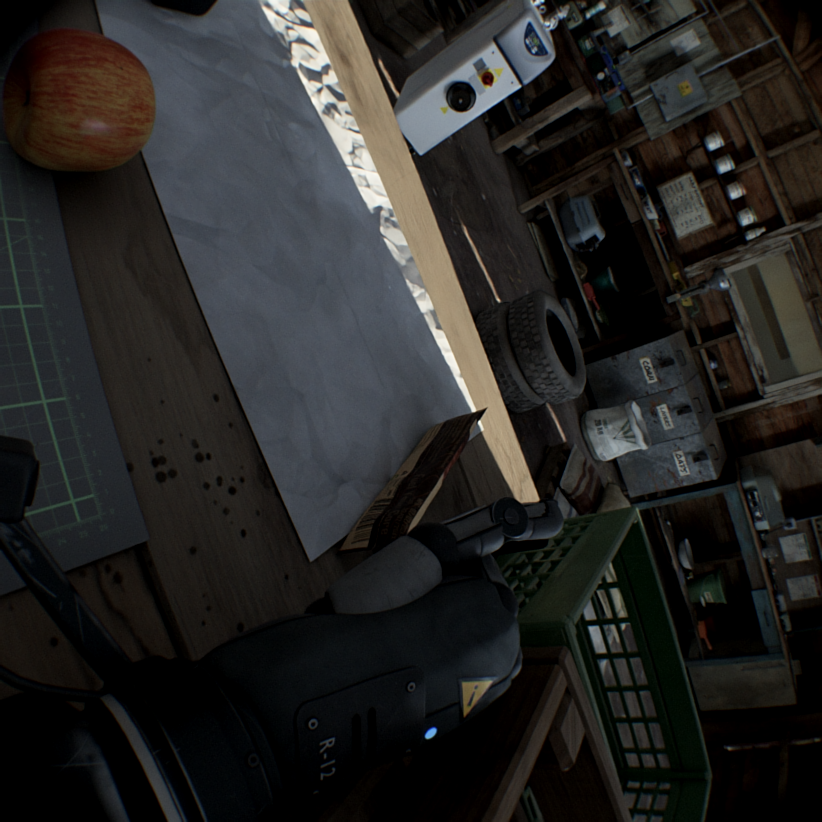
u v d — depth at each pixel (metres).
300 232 0.407
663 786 2.775
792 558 3.682
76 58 0.195
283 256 0.381
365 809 0.272
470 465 0.516
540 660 0.203
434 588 0.162
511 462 0.596
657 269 3.397
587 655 0.549
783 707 3.553
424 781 0.157
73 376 0.229
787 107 3.239
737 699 3.612
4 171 0.223
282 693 0.121
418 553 0.166
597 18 3.726
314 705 0.121
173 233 0.304
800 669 3.566
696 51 3.403
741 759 3.310
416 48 2.904
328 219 0.444
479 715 0.182
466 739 0.171
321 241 0.426
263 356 0.335
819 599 3.604
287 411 0.337
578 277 3.762
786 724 3.272
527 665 0.202
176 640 0.236
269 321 0.349
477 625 0.153
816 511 3.428
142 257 0.283
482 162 3.507
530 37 1.997
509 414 2.518
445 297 0.590
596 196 4.137
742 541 3.387
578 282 3.739
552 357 2.213
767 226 3.492
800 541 3.633
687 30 3.398
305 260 0.401
